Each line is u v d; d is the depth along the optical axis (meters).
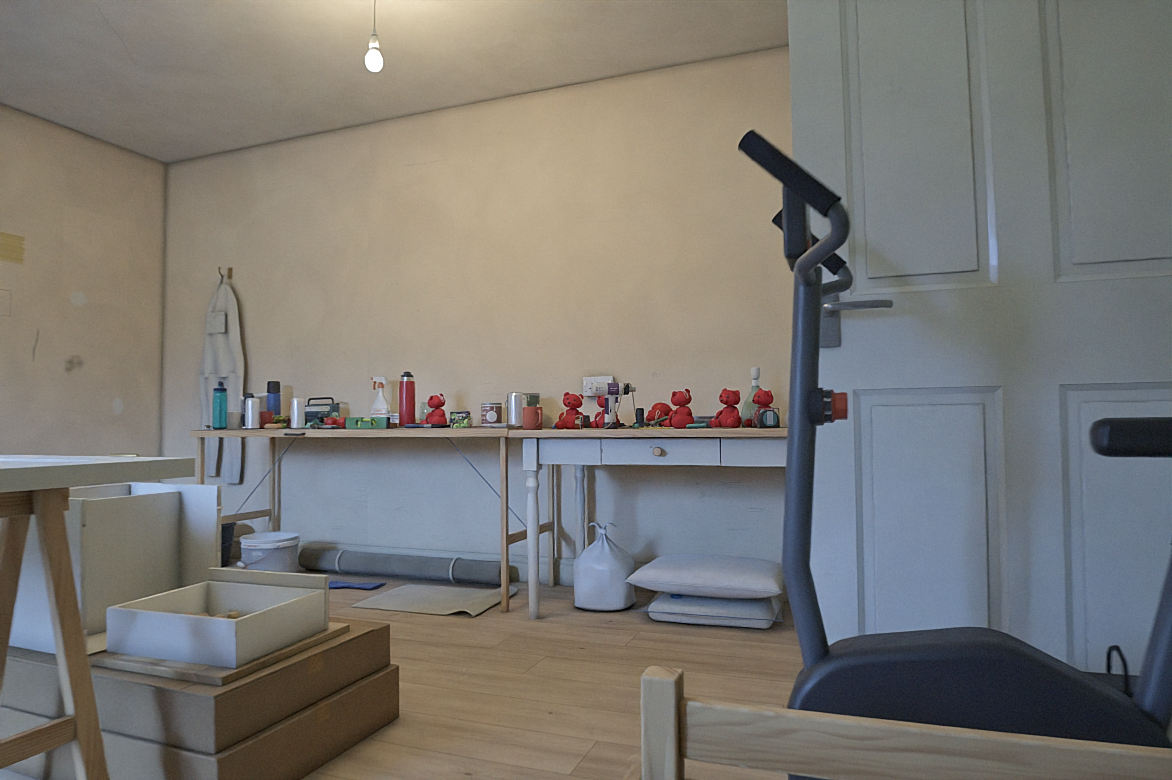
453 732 1.829
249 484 4.244
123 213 4.306
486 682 2.187
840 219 0.939
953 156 1.404
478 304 3.745
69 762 1.524
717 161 3.332
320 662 1.680
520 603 3.152
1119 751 0.718
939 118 1.416
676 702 0.872
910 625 1.400
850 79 1.482
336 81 3.527
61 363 3.940
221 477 4.324
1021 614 1.331
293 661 1.606
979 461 1.369
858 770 0.805
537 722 1.888
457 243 3.804
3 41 3.058
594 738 1.788
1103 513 1.293
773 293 3.220
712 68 3.356
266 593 1.833
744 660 2.361
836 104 1.485
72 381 3.995
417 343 3.867
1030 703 0.976
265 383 4.229
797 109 1.512
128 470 1.226
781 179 0.969
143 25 2.978
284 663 1.592
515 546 3.618
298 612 1.698
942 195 1.409
